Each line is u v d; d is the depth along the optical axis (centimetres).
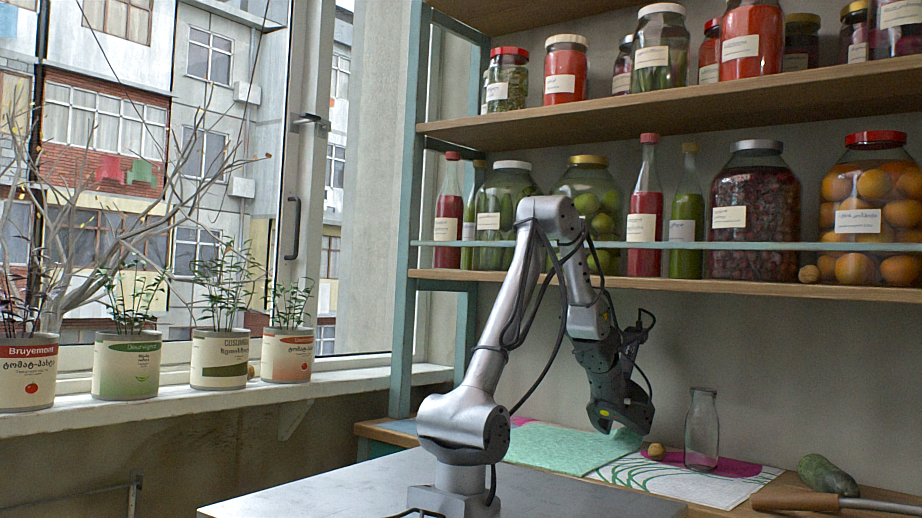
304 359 137.5
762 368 129.5
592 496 96.4
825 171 124.9
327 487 94.2
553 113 130.7
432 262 182.0
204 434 132.1
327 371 155.9
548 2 150.2
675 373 139.7
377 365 169.0
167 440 126.4
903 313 116.2
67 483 113.3
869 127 121.0
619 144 150.4
